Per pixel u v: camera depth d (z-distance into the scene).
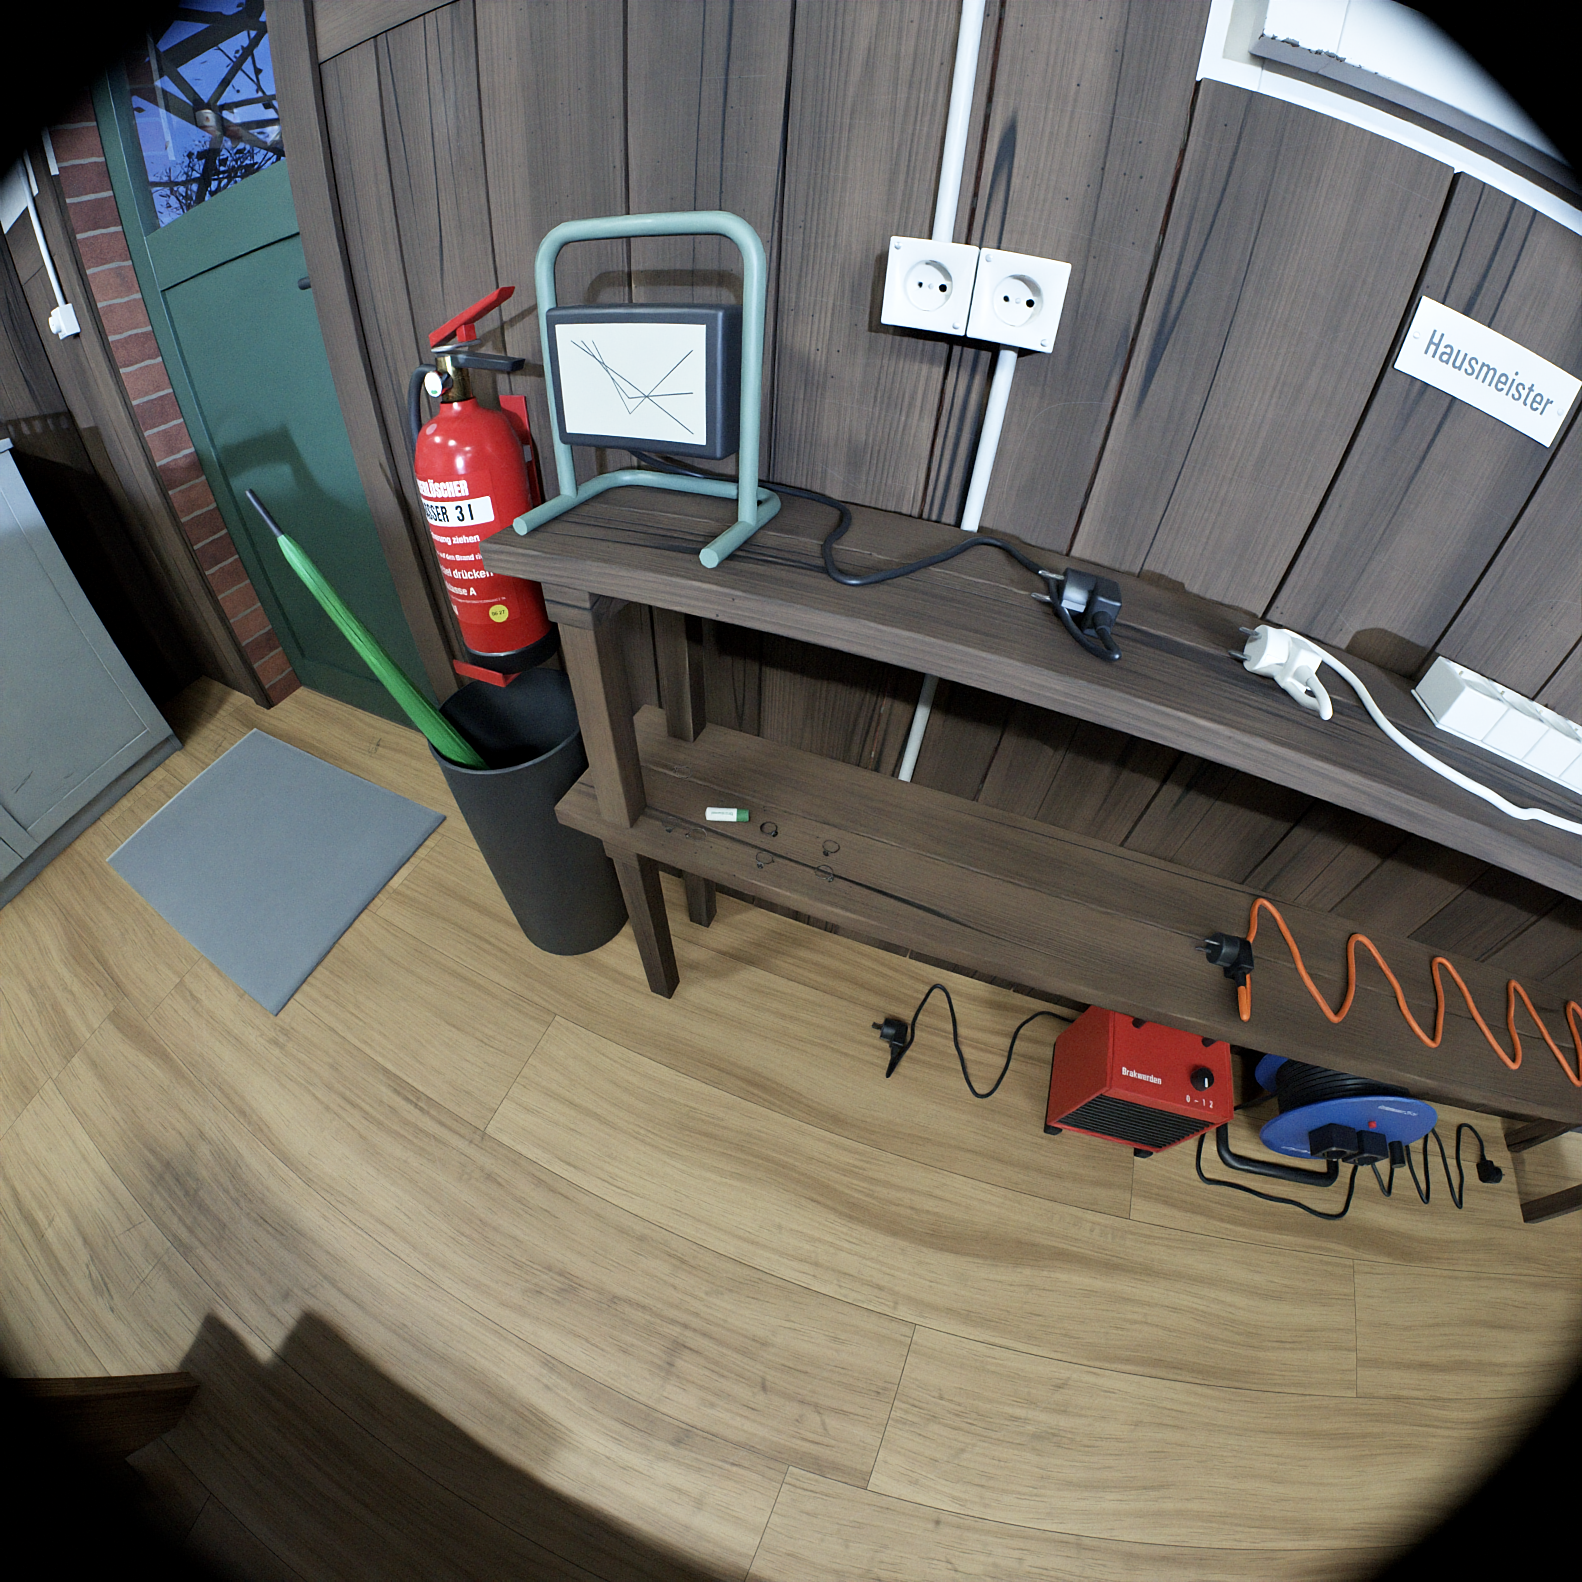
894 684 0.697
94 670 1.023
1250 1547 0.381
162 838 1.096
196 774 1.265
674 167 0.394
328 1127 0.756
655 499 0.520
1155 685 0.352
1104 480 0.466
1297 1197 0.741
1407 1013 0.507
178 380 0.886
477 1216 0.709
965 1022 0.994
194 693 1.511
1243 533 0.442
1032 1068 0.934
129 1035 0.773
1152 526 0.474
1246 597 0.476
